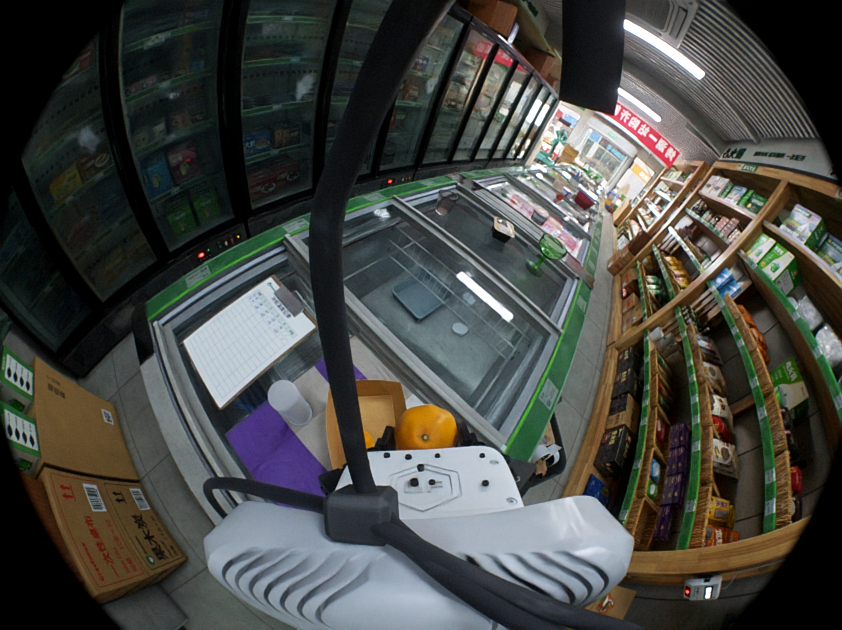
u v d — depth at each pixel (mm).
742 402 539
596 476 1182
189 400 347
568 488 1180
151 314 369
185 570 333
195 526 536
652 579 323
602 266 3309
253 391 586
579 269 1064
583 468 1213
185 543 442
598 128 5266
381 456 137
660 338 1513
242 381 417
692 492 420
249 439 364
